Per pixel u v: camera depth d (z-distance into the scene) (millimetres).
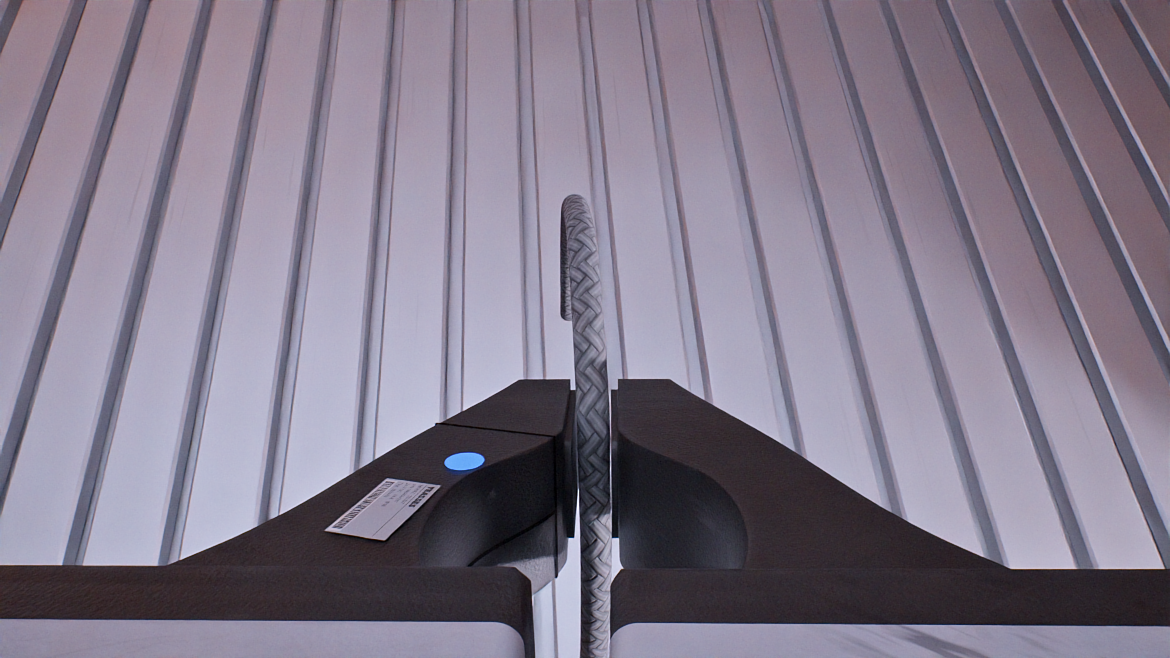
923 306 403
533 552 104
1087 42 500
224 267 413
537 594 339
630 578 57
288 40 478
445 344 386
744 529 81
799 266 410
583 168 437
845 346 402
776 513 83
